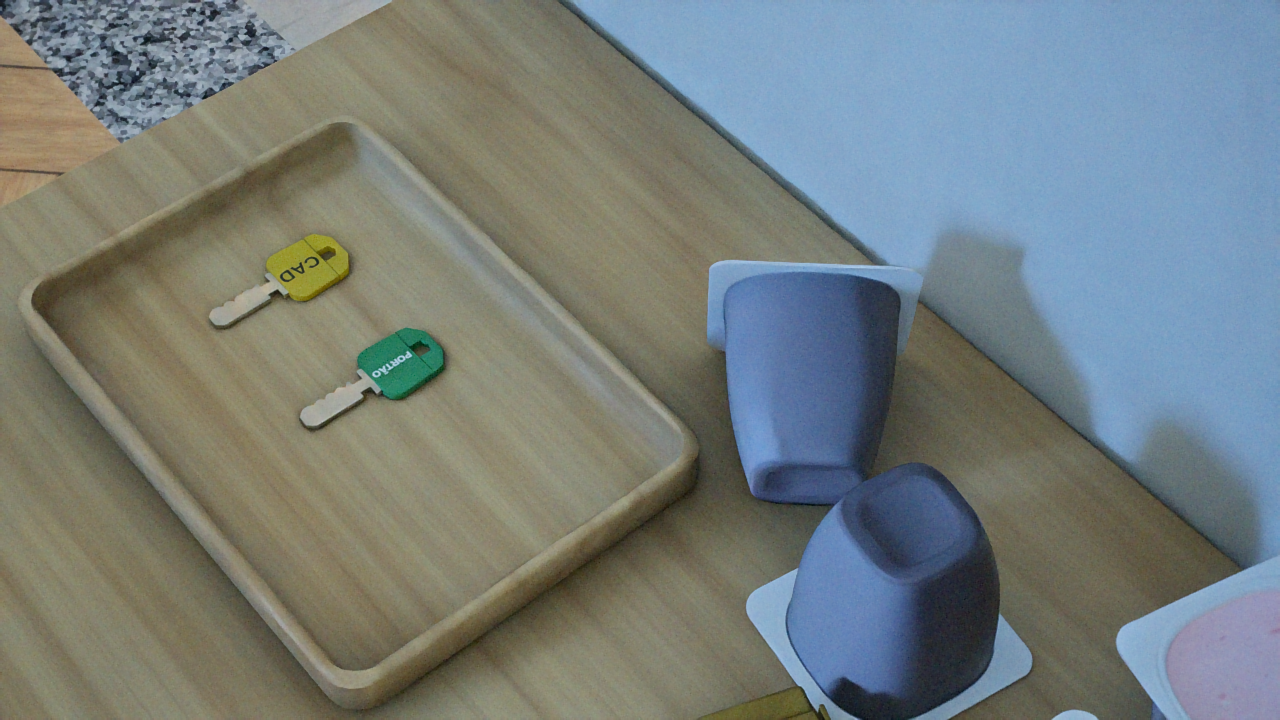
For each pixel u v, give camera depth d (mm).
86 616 620
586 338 662
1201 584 627
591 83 765
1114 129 578
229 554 610
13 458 657
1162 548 635
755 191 731
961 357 683
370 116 755
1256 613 552
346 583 621
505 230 719
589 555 624
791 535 638
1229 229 561
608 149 744
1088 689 604
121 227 720
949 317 698
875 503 573
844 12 654
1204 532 645
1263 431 595
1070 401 666
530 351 678
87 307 690
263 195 720
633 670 608
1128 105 568
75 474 653
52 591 625
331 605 616
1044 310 651
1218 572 629
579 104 758
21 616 620
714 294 644
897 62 645
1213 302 583
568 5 801
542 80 766
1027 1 579
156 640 614
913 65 639
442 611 615
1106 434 660
